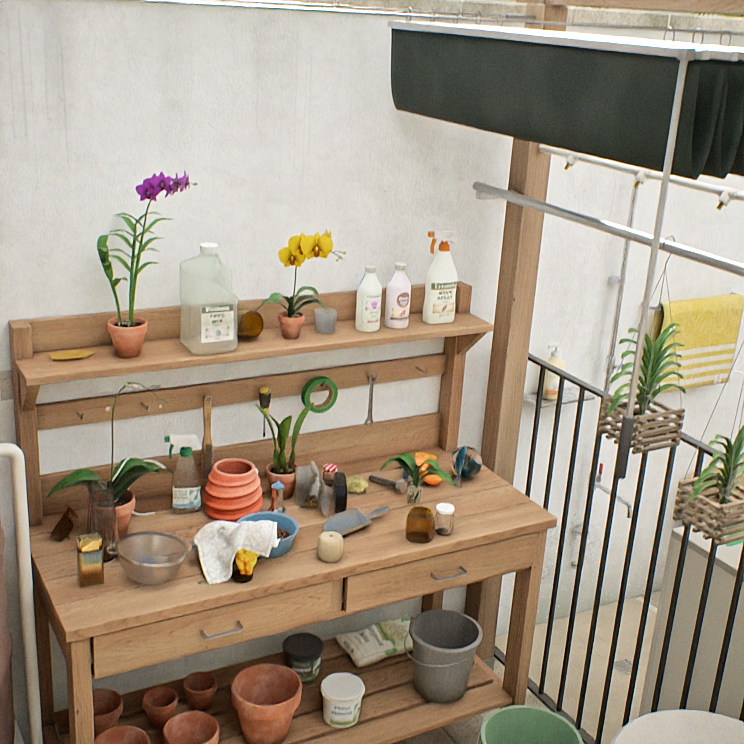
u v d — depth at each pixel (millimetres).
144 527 2822
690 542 2859
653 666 3056
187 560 2673
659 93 1987
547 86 2279
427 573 2852
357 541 2820
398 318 3054
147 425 2941
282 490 2930
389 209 3095
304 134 2880
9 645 2522
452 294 3130
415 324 3121
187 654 2573
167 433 2980
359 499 3058
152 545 2734
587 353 3694
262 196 2880
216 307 2707
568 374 3202
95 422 2827
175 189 2448
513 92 2391
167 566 2631
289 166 2890
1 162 2515
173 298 2851
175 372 2929
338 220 3023
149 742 2759
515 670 3210
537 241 3151
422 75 2725
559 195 3394
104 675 2474
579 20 3182
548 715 3103
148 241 2586
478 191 3231
